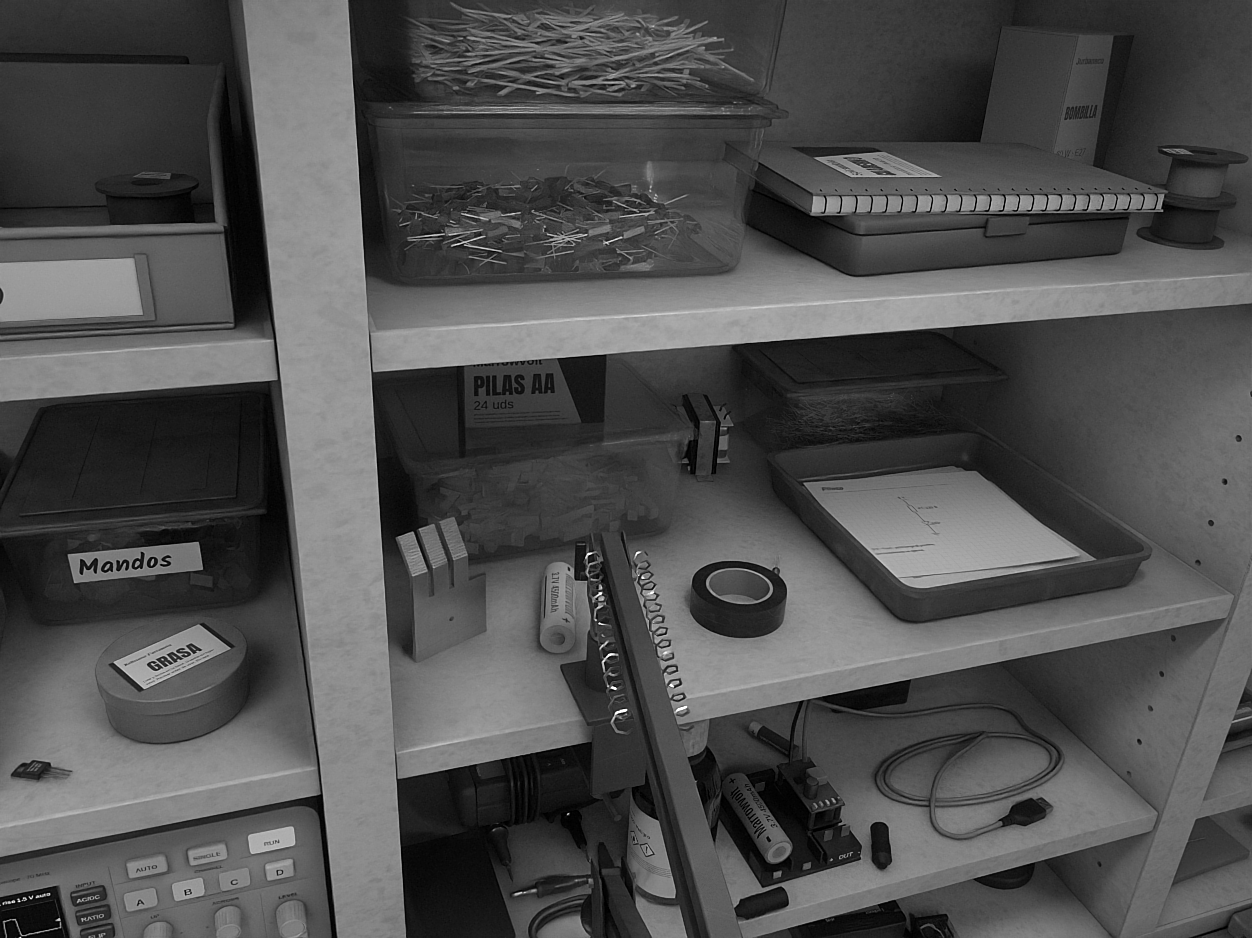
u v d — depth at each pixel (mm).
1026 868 929
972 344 971
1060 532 795
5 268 417
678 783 379
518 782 749
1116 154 790
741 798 767
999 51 752
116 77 590
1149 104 757
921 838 786
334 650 515
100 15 672
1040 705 930
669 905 721
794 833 780
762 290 538
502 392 711
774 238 633
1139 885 850
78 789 525
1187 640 777
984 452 876
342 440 470
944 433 881
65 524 603
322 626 507
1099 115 745
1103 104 743
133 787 528
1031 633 682
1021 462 838
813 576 731
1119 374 810
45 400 760
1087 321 835
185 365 438
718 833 781
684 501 819
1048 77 724
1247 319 702
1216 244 660
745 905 710
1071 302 575
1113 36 720
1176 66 733
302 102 407
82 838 518
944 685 950
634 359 899
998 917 895
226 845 565
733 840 774
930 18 854
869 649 658
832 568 741
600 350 496
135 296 435
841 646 660
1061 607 710
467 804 746
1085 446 852
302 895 597
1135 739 835
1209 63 708
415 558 604
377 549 499
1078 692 890
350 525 489
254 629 649
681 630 667
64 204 610
